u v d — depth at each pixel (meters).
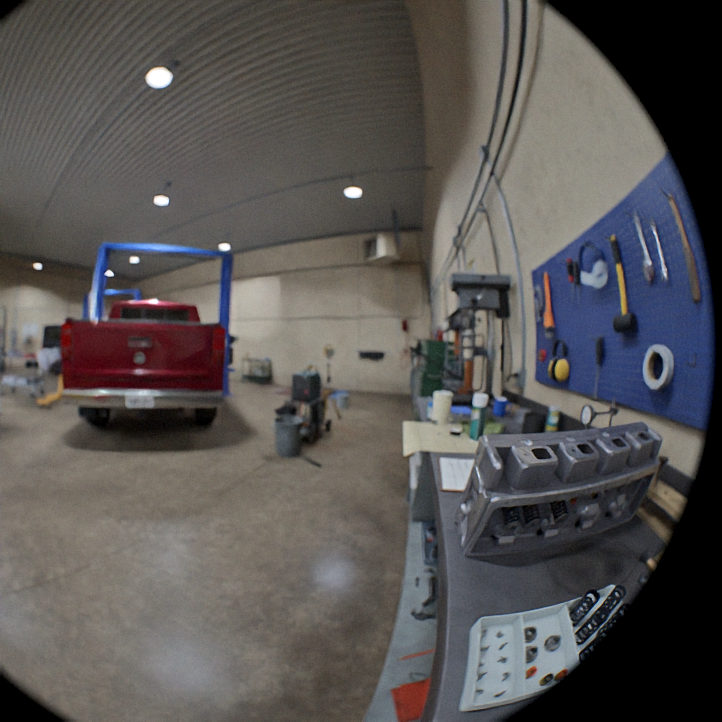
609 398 0.316
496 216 1.324
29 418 2.476
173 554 1.053
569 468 0.177
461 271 2.722
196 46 1.450
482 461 0.300
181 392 2.581
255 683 0.309
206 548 1.167
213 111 2.826
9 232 4.551
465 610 0.142
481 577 0.189
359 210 6.223
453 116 1.436
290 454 2.694
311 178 4.948
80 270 10.274
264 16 1.091
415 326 6.640
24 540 0.611
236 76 2.118
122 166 3.814
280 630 0.614
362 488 1.962
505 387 1.403
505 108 0.583
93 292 4.697
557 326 0.715
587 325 0.474
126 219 6.240
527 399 0.995
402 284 6.807
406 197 5.130
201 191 5.337
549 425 0.643
